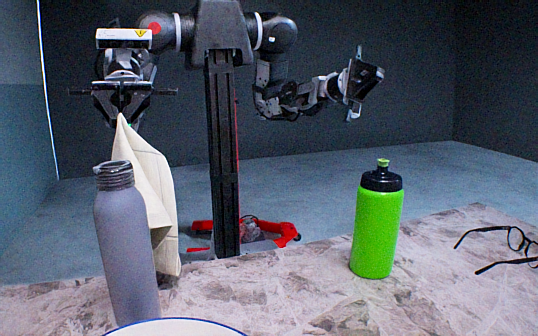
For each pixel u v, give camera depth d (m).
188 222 2.590
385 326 0.383
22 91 2.923
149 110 4.082
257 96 0.926
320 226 2.351
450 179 3.133
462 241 0.559
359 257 0.494
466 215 0.667
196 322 0.366
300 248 0.613
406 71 4.642
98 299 0.491
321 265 0.548
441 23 4.545
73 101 3.864
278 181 3.467
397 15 4.361
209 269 0.566
